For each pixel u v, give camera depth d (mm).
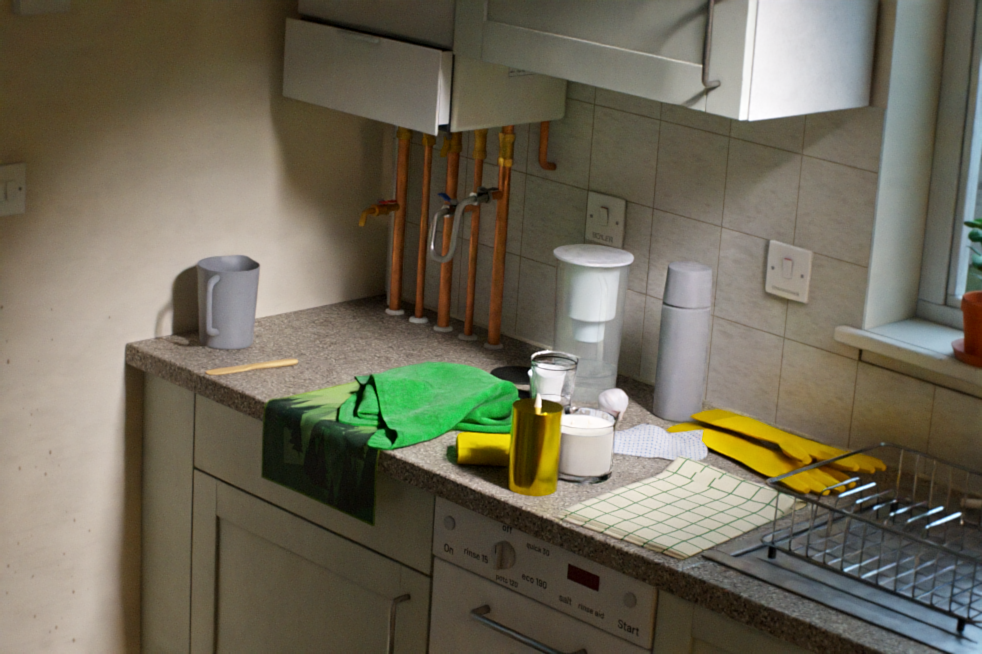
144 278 3841
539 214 3941
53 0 3527
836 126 3449
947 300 3536
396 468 3381
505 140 3849
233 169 3924
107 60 3669
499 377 3785
